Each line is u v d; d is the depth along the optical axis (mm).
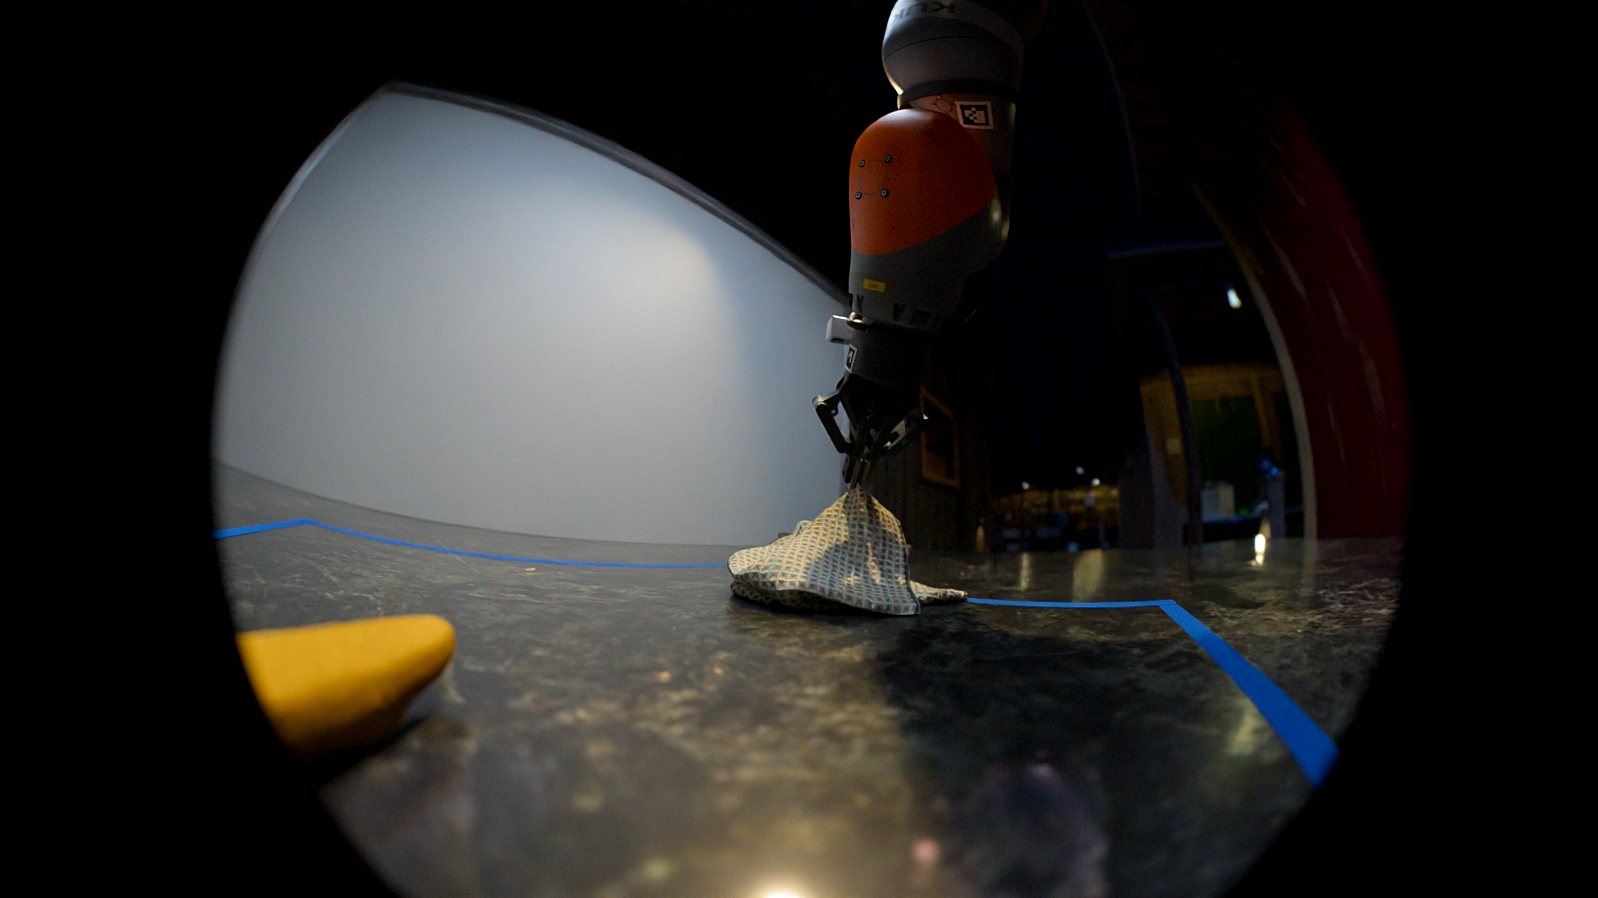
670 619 198
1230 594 123
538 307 492
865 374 293
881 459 1640
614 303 622
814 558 288
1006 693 106
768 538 920
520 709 63
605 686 98
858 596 250
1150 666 88
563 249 517
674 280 739
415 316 289
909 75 165
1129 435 3096
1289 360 331
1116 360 2793
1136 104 433
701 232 799
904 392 323
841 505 365
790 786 62
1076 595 254
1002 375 3615
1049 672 116
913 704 108
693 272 782
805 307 1122
